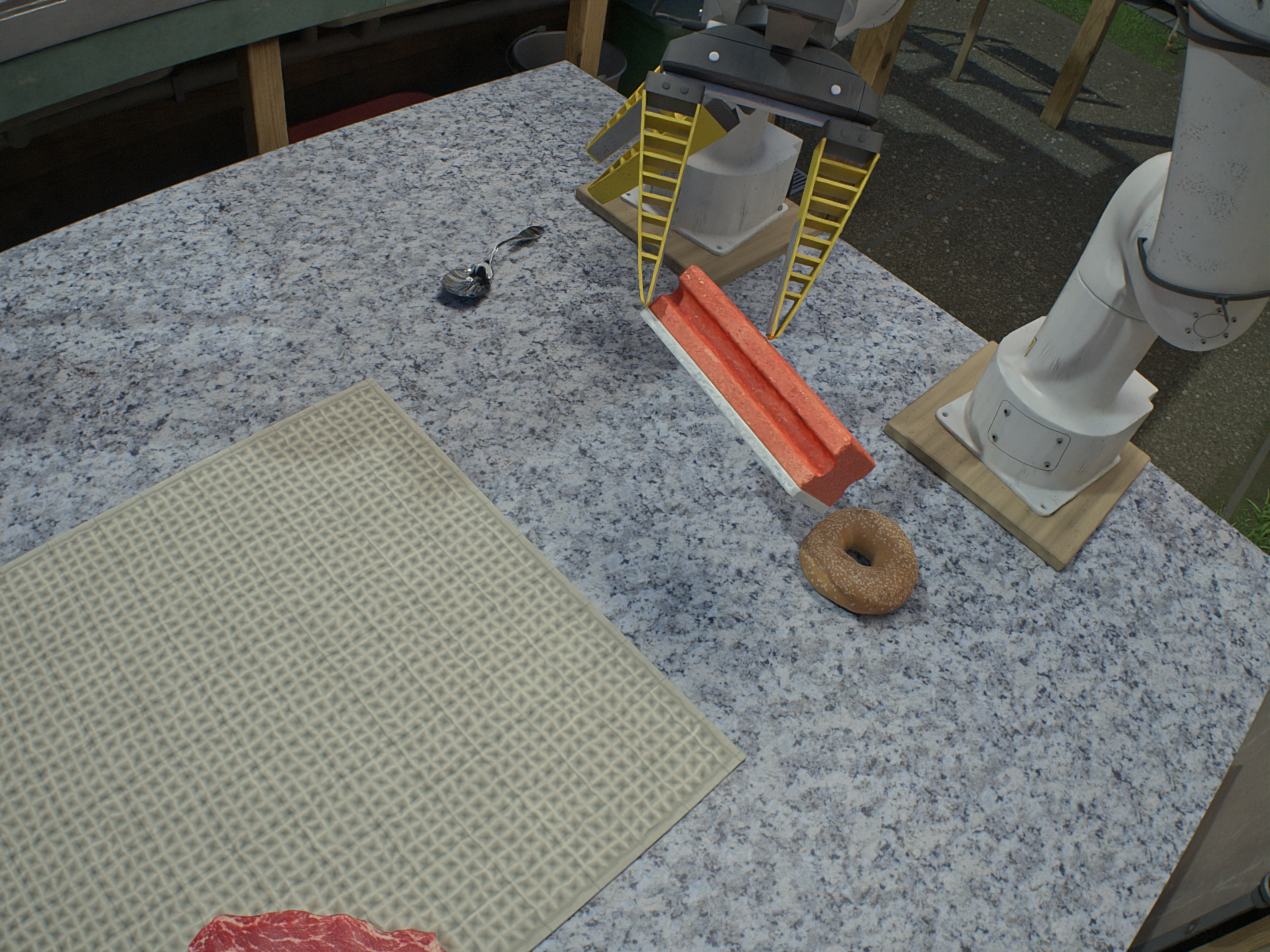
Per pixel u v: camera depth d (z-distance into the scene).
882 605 0.647
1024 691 0.637
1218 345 0.533
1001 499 0.736
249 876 0.480
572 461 0.712
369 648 0.582
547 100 1.064
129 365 0.707
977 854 0.553
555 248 0.880
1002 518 0.730
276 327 0.758
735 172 0.852
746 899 0.518
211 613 0.579
